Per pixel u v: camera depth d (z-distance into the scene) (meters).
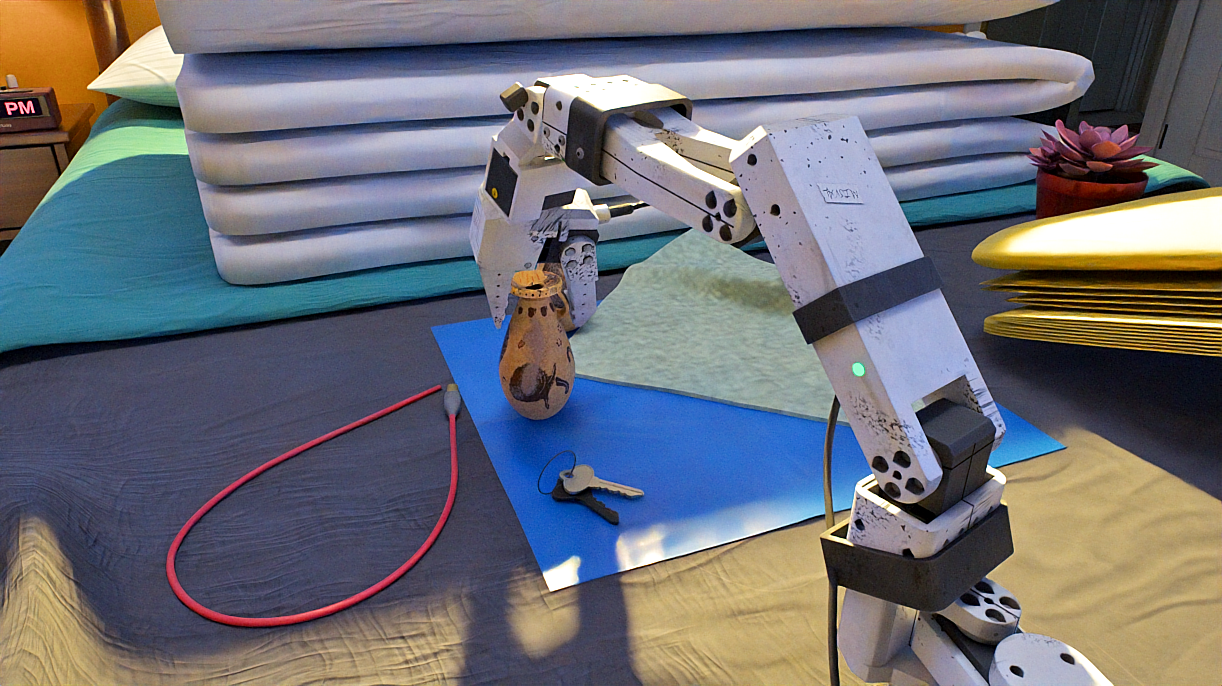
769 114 0.818
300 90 0.646
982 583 0.308
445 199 0.730
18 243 0.791
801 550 0.436
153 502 0.462
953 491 0.288
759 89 0.801
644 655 0.372
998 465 0.505
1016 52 0.905
